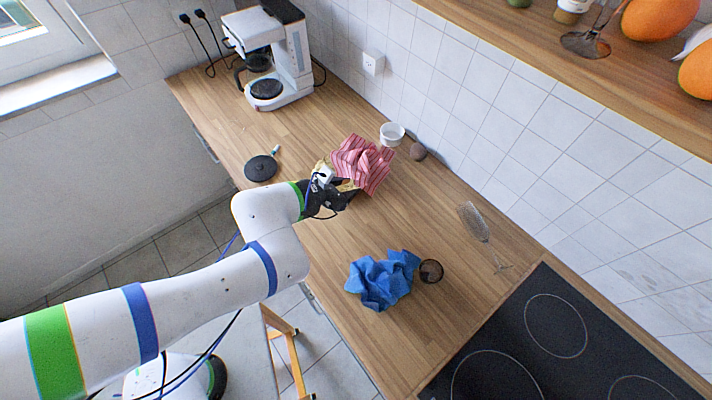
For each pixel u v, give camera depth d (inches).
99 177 55.09
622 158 22.41
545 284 31.04
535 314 29.43
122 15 41.61
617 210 24.81
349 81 48.00
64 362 12.91
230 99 47.00
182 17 43.98
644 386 26.19
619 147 22.17
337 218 35.48
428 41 31.01
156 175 62.52
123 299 15.47
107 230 64.03
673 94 13.99
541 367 26.96
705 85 12.46
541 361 27.22
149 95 50.97
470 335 28.60
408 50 33.97
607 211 25.54
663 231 22.87
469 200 36.89
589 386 26.18
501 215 35.75
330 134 42.93
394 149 41.41
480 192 37.22
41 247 57.14
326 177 28.21
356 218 35.49
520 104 26.62
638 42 16.35
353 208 36.23
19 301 62.10
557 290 30.70
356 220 35.34
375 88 43.24
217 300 18.58
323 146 41.68
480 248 33.45
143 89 49.73
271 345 59.84
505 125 29.04
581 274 31.47
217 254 70.28
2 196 47.24
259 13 38.66
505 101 27.64
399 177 38.79
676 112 13.32
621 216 24.81
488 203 36.66
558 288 30.81
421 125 39.39
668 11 14.29
